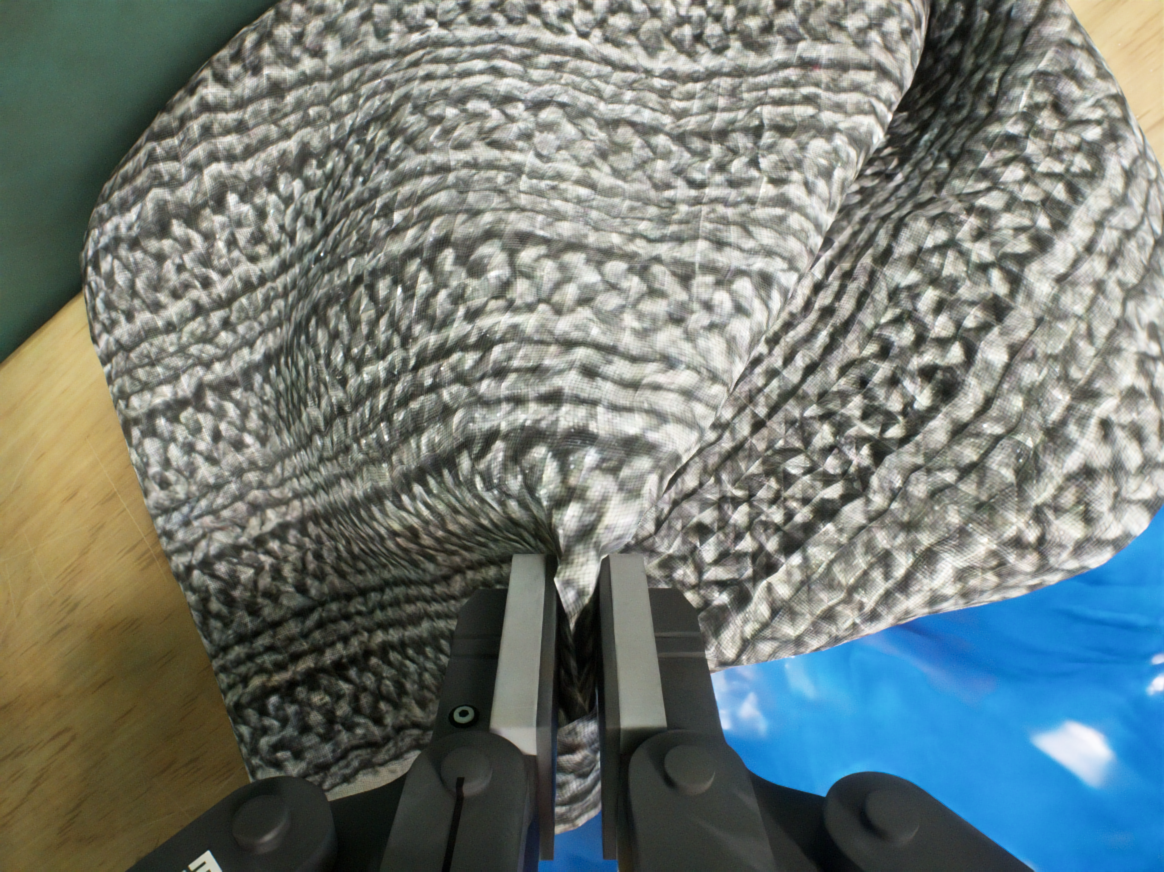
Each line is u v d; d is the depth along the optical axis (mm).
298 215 181
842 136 158
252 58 178
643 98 169
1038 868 217
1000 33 159
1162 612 165
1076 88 149
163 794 241
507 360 124
